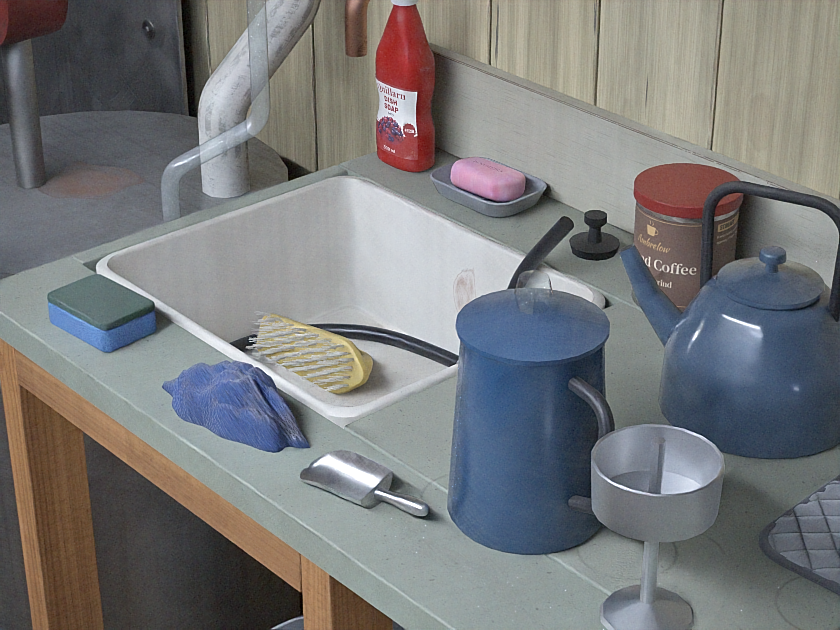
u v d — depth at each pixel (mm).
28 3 2051
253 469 1544
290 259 2070
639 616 1346
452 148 2133
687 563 1424
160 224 2113
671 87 1864
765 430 1541
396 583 1402
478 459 1412
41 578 1987
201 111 2140
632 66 1897
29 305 1808
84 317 1722
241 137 2155
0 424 2121
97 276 1793
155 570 2219
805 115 1742
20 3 2044
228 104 2127
